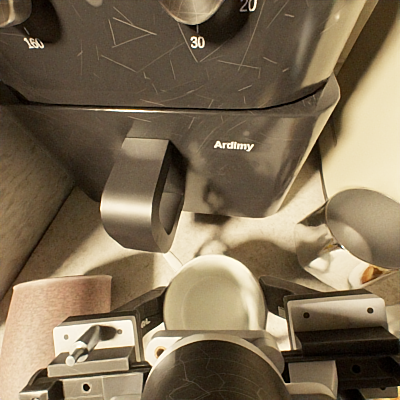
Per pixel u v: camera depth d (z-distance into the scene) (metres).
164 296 0.155
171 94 0.121
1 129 0.216
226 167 0.170
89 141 0.167
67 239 0.271
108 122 0.147
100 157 0.183
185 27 0.092
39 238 0.274
